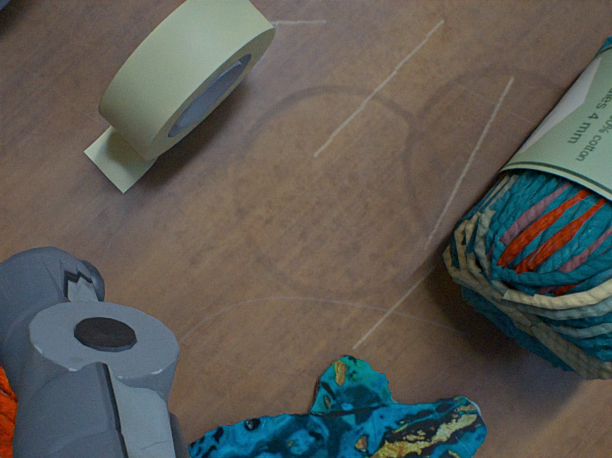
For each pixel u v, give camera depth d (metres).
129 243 0.266
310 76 0.275
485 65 0.282
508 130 0.282
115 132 0.264
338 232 0.274
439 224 0.278
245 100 0.272
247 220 0.271
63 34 0.267
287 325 0.270
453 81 0.281
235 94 0.272
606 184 0.216
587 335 0.217
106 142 0.265
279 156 0.273
